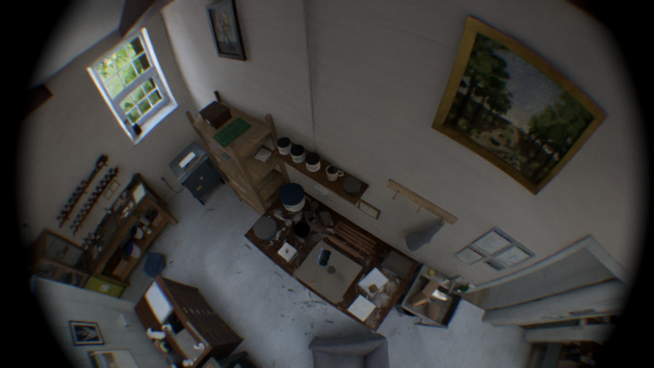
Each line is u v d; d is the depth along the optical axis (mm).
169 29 1451
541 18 217
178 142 2748
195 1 923
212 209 2912
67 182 1034
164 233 2623
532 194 613
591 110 229
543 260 706
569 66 235
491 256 1049
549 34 230
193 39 1343
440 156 867
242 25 945
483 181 783
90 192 1440
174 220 2662
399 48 631
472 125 648
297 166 1468
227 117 1668
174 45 1665
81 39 382
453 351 1708
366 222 1818
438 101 692
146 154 2266
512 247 857
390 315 2114
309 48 860
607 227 302
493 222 880
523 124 485
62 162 914
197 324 1378
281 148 1473
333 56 827
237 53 1158
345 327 2051
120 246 2152
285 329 2021
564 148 387
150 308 1271
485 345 1644
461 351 1682
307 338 1966
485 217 902
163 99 2388
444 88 637
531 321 1130
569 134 345
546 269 1192
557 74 275
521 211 705
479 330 1809
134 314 1158
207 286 2246
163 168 2670
